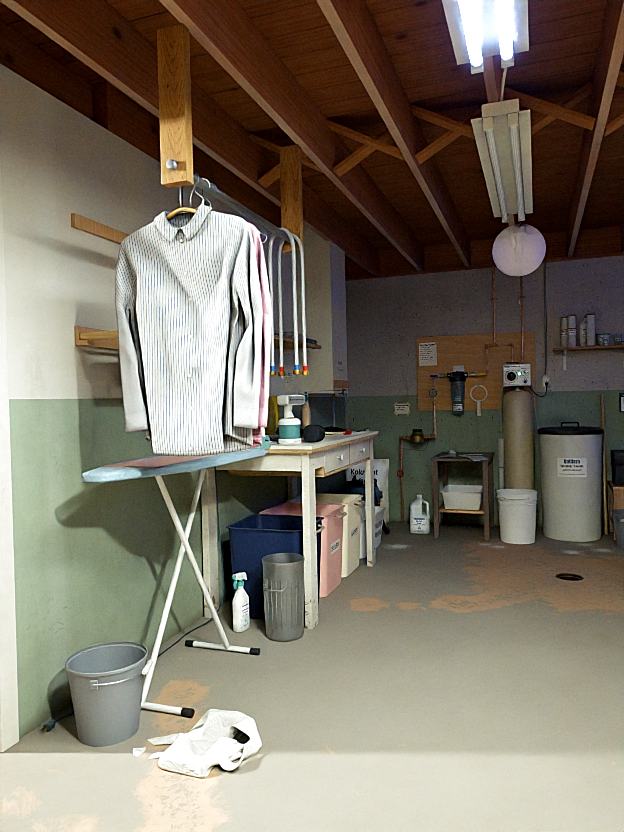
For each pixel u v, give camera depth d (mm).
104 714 1992
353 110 2928
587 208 4565
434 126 3122
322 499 4218
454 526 5270
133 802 1722
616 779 1776
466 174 3804
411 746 1963
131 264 1944
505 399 4964
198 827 1614
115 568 2542
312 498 3009
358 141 3024
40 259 2185
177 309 1923
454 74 2626
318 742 1998
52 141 2251
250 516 3443
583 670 2475
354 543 3971
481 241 5405
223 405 1890
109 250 2539
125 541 2606
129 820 1649
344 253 4710
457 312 5340
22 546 2089
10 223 2064
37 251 2173
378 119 3028
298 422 3060
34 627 2133
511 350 5155
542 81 2704
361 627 2990
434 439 5432
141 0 2101
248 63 2191
